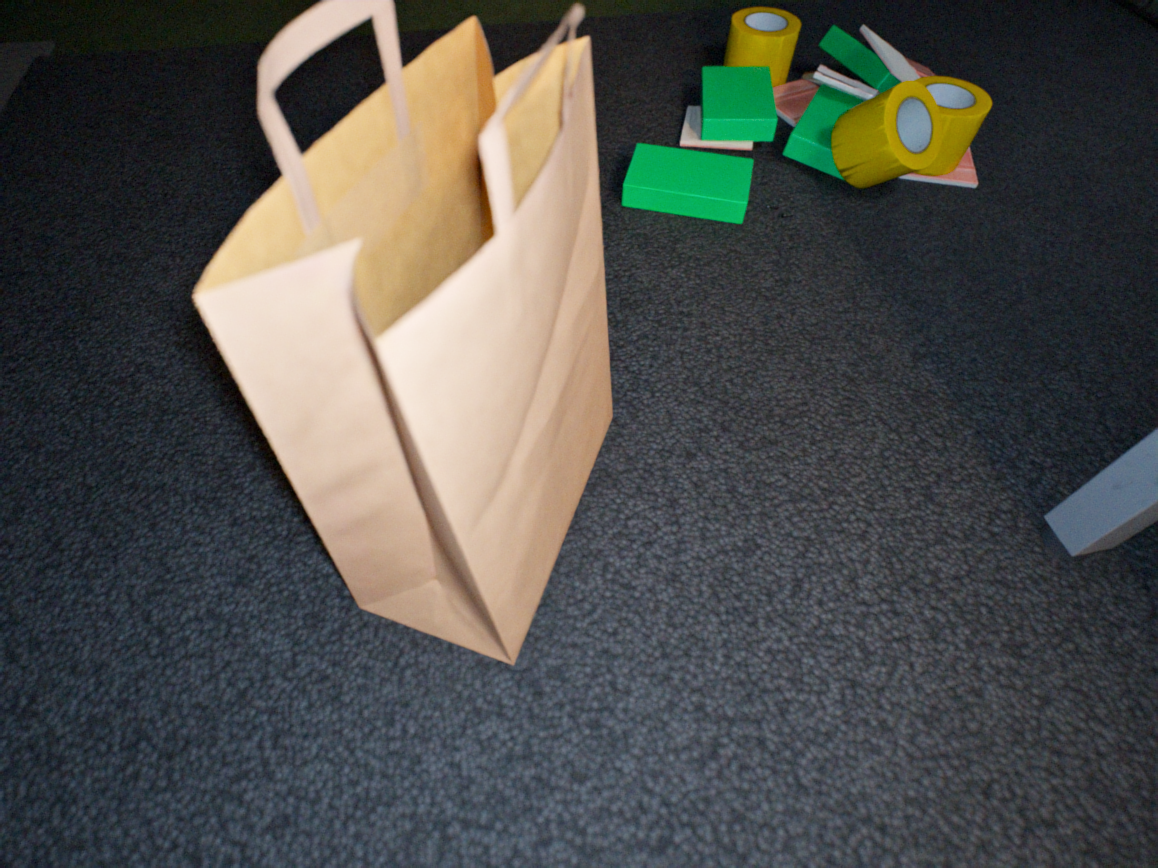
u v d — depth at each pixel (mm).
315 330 354
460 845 537
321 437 421
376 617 649
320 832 541
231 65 1313
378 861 530
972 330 888
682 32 1410
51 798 555
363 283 339
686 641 638
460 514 411
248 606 654
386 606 639
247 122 1188
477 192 591
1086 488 640
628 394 818
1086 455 768
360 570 580
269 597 660
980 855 536
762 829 545
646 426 789
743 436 781
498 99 444
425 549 559
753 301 917
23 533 700
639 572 679
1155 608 660
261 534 701
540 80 461
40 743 580
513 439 457
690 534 705
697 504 727
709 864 530
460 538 422
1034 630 645
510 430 444
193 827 543
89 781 562
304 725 590
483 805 554
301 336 351
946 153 1049
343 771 568
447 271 590
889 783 566
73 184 1072
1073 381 835
